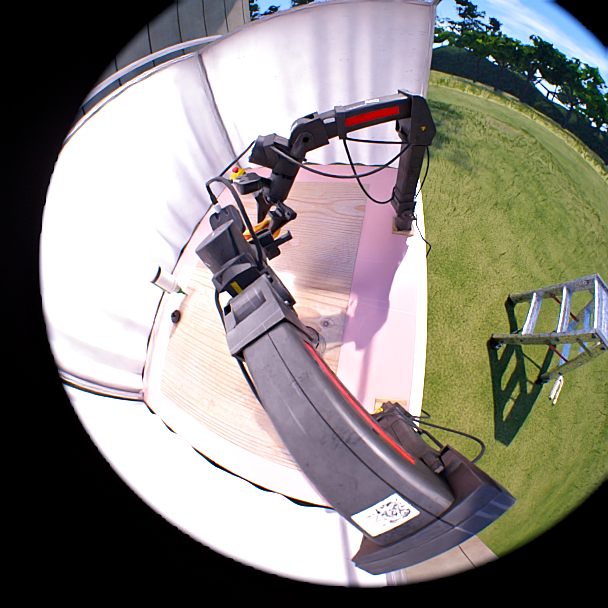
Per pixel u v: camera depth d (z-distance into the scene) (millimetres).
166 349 425
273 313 141
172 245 599
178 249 640
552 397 812
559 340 643
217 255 171
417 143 376
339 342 489
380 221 706
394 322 519
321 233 676
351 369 454
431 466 91
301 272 597
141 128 249
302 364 110
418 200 774
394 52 418
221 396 382
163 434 213
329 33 353
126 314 329
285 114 677
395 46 394
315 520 161
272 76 498
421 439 171
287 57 434
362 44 398
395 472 55
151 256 473
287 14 243
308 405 90
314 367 110
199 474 162
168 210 534
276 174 357
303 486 263
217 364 432
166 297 534
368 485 51
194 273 592
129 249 355
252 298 162
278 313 140
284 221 418
